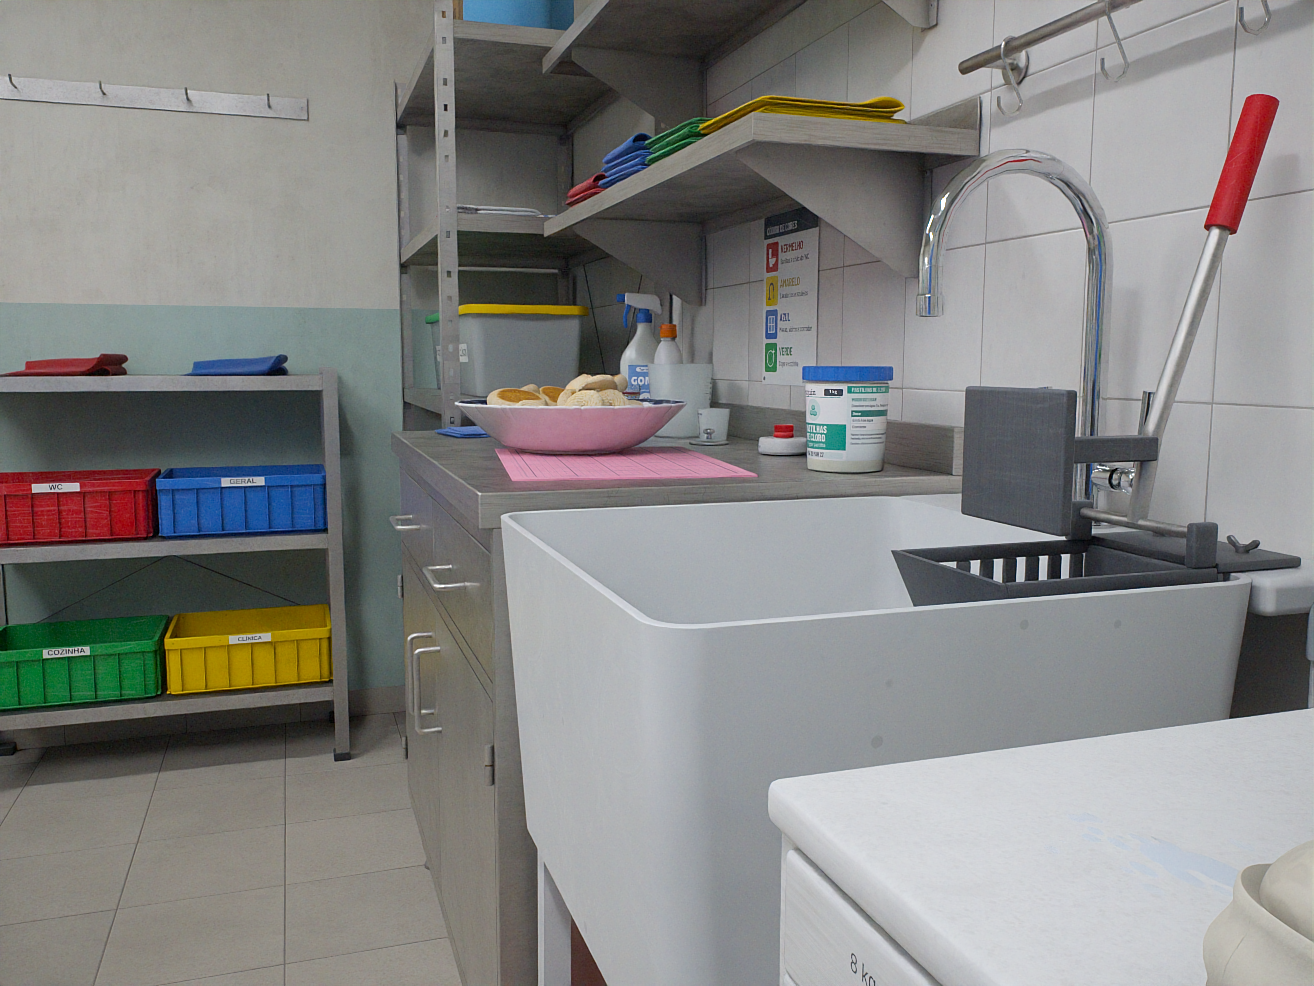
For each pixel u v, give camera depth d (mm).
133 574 2968
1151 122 1066
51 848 2336
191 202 2910
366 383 3108
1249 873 304
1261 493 960
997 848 435
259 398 3021
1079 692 776
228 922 2030
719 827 699
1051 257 1212
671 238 2186
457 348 2258
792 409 1849
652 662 685
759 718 695
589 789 866
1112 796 487
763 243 1936
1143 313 1084
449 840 1639
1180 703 809
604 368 2914
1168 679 801
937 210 988
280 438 3050
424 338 3146
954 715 744
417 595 1944
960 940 367
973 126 1328
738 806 701
